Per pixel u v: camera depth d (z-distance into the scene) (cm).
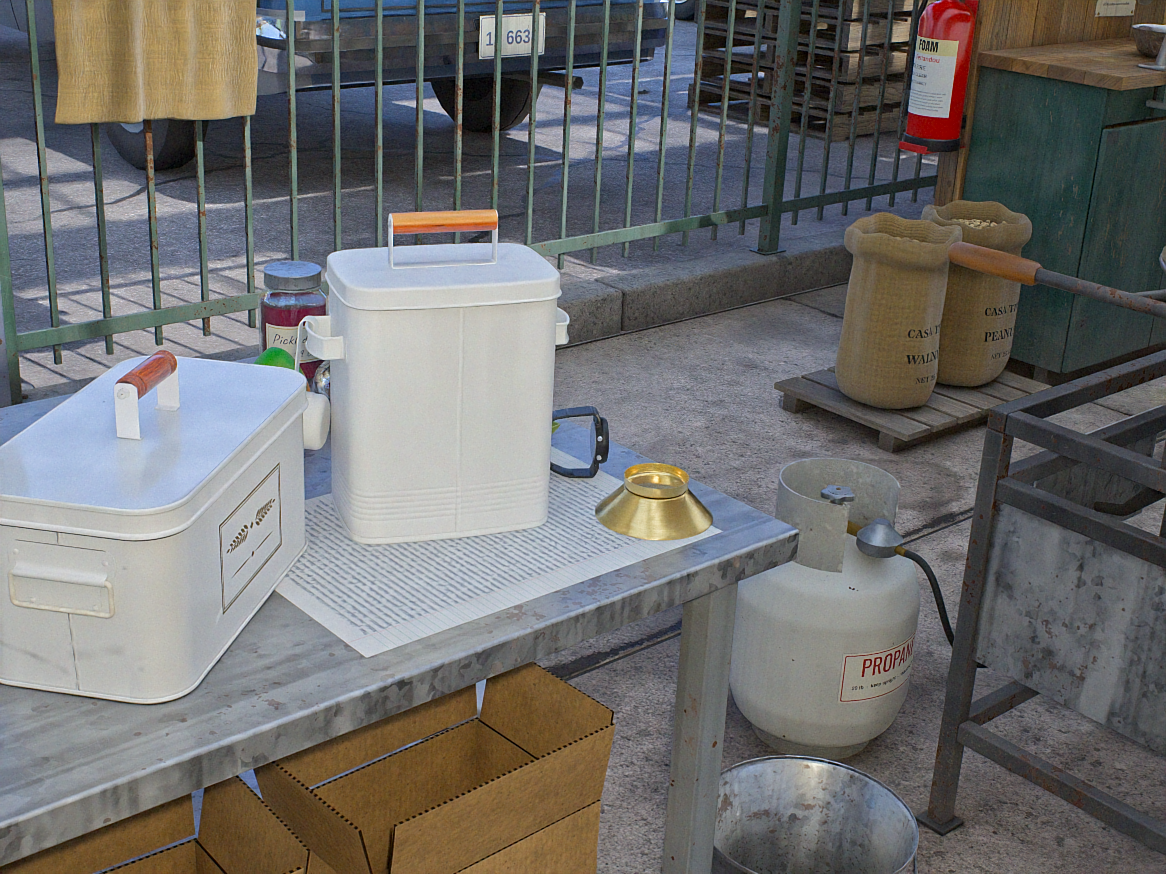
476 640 133.1
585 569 146.4
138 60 342.2
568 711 179.0
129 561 117.1
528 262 149.9
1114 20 459.4
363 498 147.4
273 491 137.2
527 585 142.9
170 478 120.8
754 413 406.5
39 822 108.7
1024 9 428.6
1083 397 229.3
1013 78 416.3
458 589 141.5
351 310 141.3
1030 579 220.4
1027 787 253.9
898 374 387.1
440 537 150.6
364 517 148.1
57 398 180.5
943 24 408.0
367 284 140.7
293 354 187.1
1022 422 214.8
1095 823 245.5
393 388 143.6
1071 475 239.4
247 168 374.1
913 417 391.3
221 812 161.7
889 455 384.0
